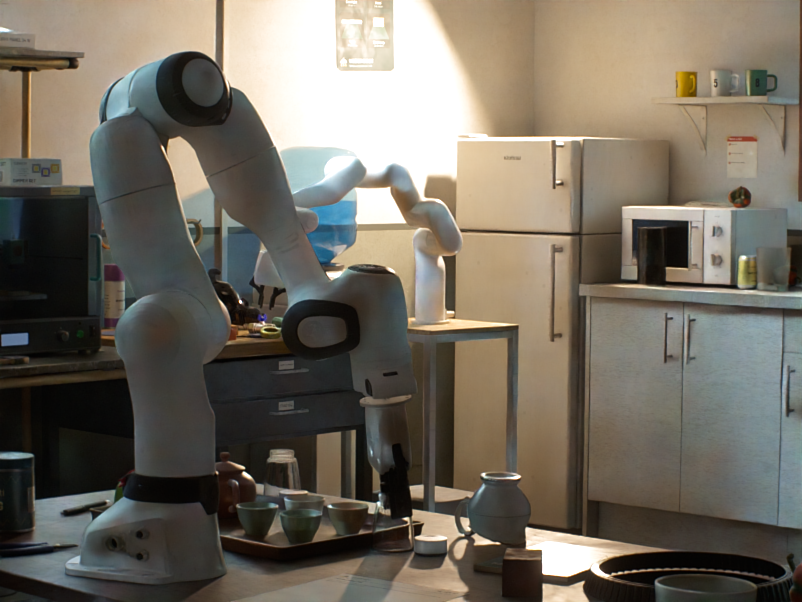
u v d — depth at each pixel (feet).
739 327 21.534
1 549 9.446
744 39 23.557
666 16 24.306
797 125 23.114
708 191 24.000
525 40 25.586
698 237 22.382
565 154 22.929
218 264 21.920
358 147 23.442
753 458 21.469
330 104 23.070
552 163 22.813
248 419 18.984
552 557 9.336
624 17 24.735
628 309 22.533
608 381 22.761
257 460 22.163
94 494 11.152
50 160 18.077
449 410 24.837
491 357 23.795
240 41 21.996
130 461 21.124
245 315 20.351
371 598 8.514
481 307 23.871
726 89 23.204
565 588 8.757
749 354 21.459
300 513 9.845
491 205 23.706
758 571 9.028
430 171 24.378
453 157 24.673
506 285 23.598
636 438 22.522
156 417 8.796
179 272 8.968
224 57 21.783
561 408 23.109
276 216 9.443
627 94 24.755
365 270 9.354
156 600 8.408
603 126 25.027
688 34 24.098
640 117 24.636
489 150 23.694
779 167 23.306
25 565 9.091
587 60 25.153
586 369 22.968
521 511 9.766
